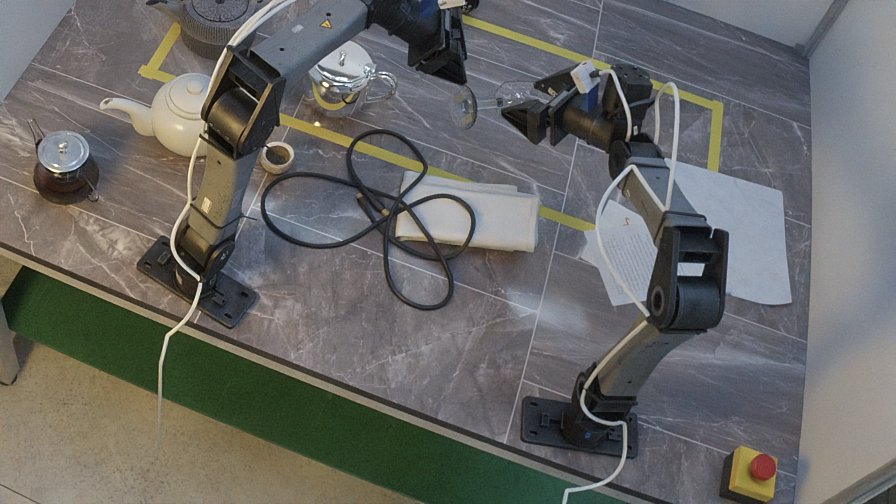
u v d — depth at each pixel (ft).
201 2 5.965
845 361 4.132
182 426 7.011
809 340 4.636
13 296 6.869
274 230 5.221
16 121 5.748
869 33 5.068
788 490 4.135
